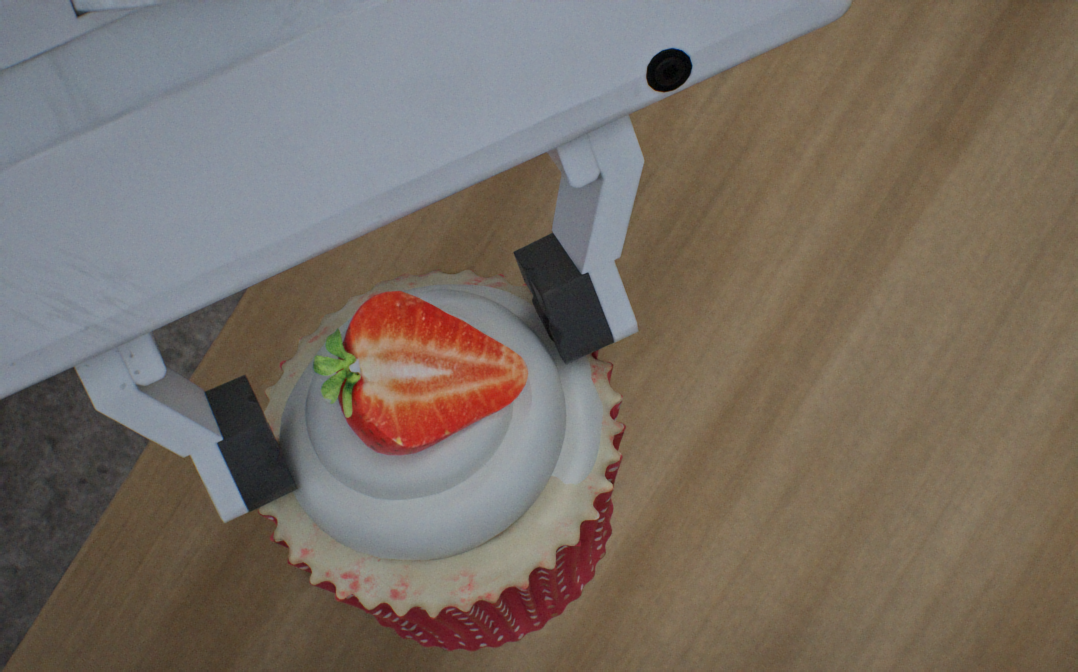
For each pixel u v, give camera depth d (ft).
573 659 2.129
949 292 2.140
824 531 2.130
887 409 2.135
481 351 1.674
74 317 1.568
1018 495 2.129
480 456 1.668
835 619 2.126
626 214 1.672
